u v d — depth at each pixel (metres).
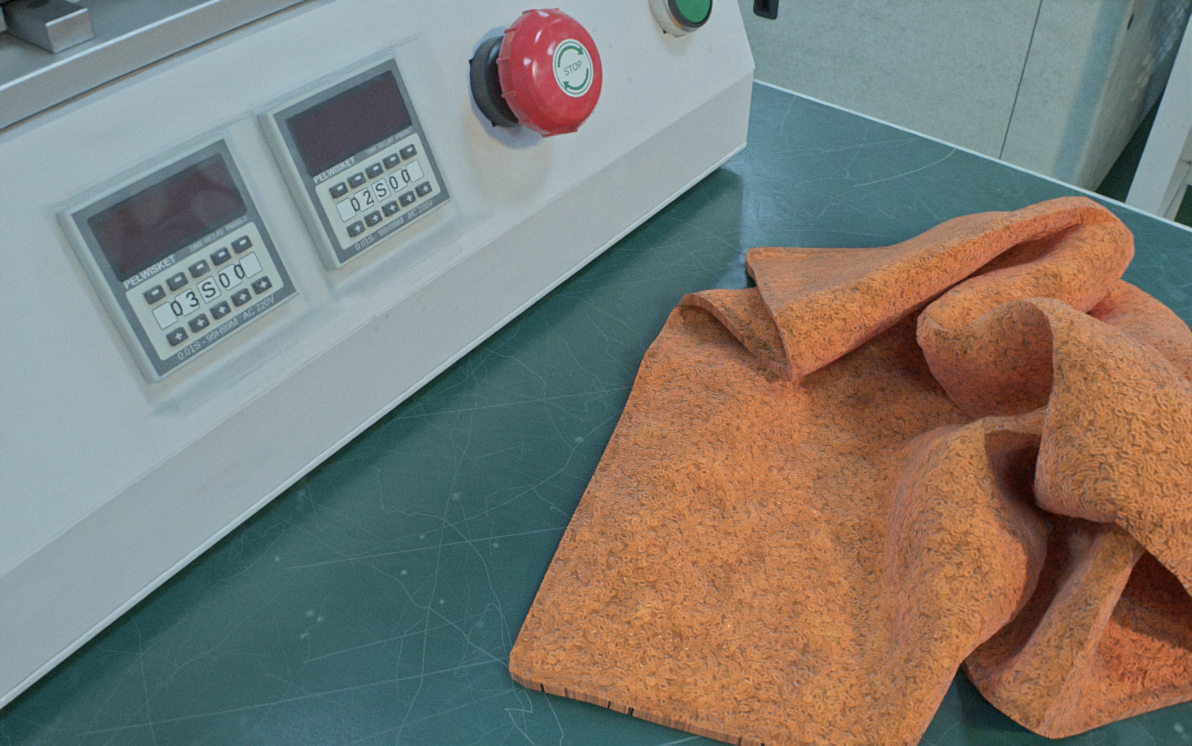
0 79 0.222
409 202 0.296
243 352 0.270
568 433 0.331
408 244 0.308
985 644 0.264
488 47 0.317
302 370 0.285
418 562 0.291
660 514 0.291
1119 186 1.937
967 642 0.243
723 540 0.290
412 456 0.323
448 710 0.255
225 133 0.261
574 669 0.258
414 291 0.311
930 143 0.484
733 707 0.252
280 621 0.274
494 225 0.333
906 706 0.240
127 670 0.261
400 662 0.265
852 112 0.507
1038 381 0.290
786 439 0.322
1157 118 1.177
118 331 0.244
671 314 0.370
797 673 0.259
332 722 0.251
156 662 0.263
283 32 0.271
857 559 0.287
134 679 0.259
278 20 0.273
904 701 0.241
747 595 0.278
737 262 0.405
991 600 0.248
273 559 0.290
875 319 0.317
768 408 0.325
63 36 0.231
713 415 0.319
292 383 0.284
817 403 0.333
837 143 0.481
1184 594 0.277
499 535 0.299
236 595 0.280
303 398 0.290
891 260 0.322
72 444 0.237
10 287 0.224
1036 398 0.299
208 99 0.257
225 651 0.266
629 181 0.388
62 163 0.231
